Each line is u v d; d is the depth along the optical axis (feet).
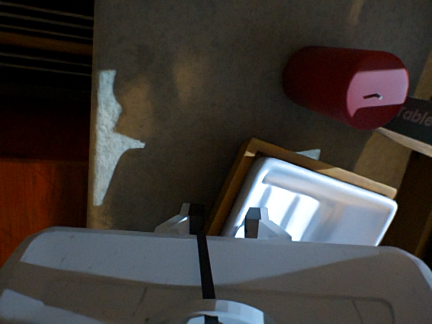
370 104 0.571
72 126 2.373
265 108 0.777
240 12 0.689
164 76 0.692
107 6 0.622
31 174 1.651
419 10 0.798
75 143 2.046
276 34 0.725
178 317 0.394
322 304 0.476
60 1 3.130
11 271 0.492
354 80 0.547
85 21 3.072
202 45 0.691
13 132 2.060
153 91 0.696
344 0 0.740
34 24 2.974
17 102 2.777
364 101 0.565
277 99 0.777
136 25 0.646
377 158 0.916
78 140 2.107
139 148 0.729
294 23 0.727
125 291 0.481
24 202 1.687
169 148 0.747
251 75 0.741
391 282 0.509
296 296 0.487
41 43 2.120
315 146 0.849
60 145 1.972
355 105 0.563
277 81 0.762
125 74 0.670
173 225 0.660
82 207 1.777
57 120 2.458
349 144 0.875
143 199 0.771
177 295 0.478
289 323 0.434
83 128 2.369
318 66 0.627
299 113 0.805
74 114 2.695
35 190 1.682
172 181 0.776
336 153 0.874
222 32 0.693
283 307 0.468
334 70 0.579
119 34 0.643
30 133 2.092
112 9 0.626
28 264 0.508
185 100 0.720
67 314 0.430
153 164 0.749
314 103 0.651
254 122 0.781
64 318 0.424
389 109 0.585
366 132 0.877
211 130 0.759
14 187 1.650
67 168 1.687
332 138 0.854
